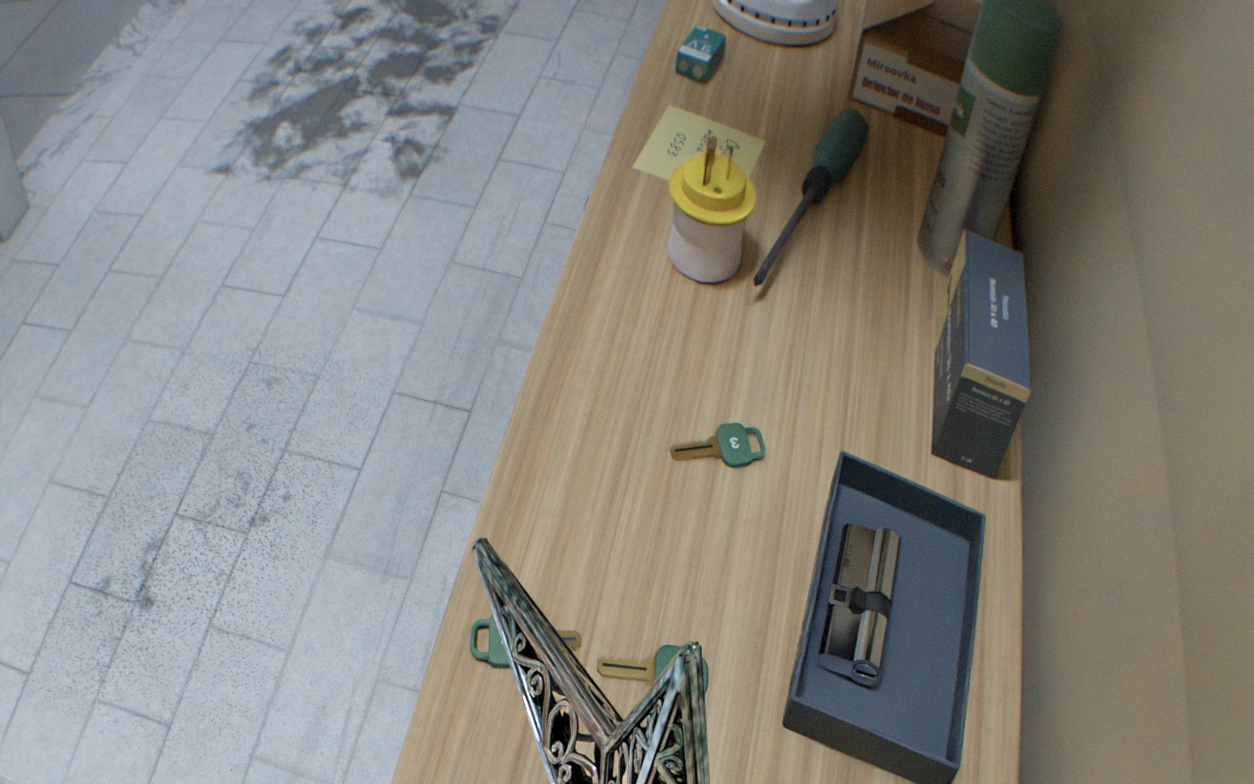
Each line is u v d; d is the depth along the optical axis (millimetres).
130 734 952
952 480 549
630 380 557
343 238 1239
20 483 1063
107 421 1103
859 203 641
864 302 600
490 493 520
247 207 1261
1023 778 531
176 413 1111
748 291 594
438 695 474
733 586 509
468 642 485
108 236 1236
